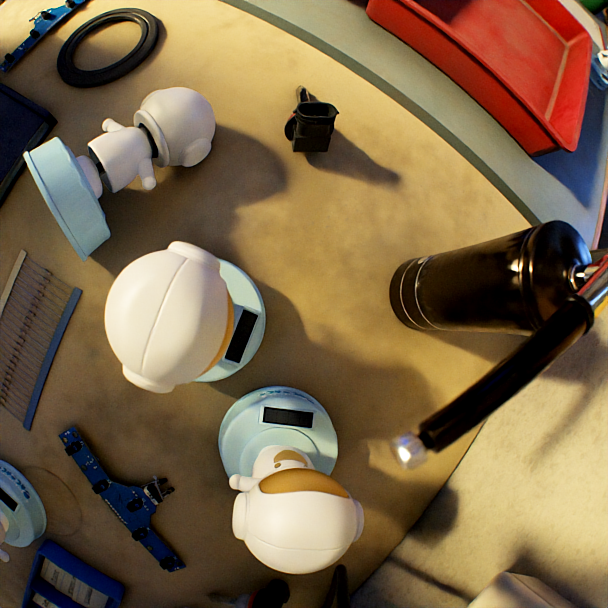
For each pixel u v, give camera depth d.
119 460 0.201
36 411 0.192
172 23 0.215
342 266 0.230
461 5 0.311
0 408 0.185
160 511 0.204
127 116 0.209
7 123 0.175
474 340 0.246
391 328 0.235
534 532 0.143
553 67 0.336
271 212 0.224
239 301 0.197
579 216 0.326
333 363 0.227
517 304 0.119
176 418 0.209
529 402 0.219
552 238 0.111
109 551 0.194
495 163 0.303
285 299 0.223
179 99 0.169
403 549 0.228
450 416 0.072
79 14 0.199
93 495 0.196
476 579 0.152
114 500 0.193
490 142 0.303
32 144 0.189
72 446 0.182
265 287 0.222
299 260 0.226
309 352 0.225
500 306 0.130
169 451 0.208
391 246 0.237
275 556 0.110
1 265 0.190
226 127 0.220
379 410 0.232
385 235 0.236
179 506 0.207
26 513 0.165
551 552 0.122
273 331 0.222
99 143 0.157
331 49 0.284
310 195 0.228
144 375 0.113
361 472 0.228
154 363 0.108
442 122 0.294
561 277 0.108
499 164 0.304
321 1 0.279
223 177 0.219
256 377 0.219
